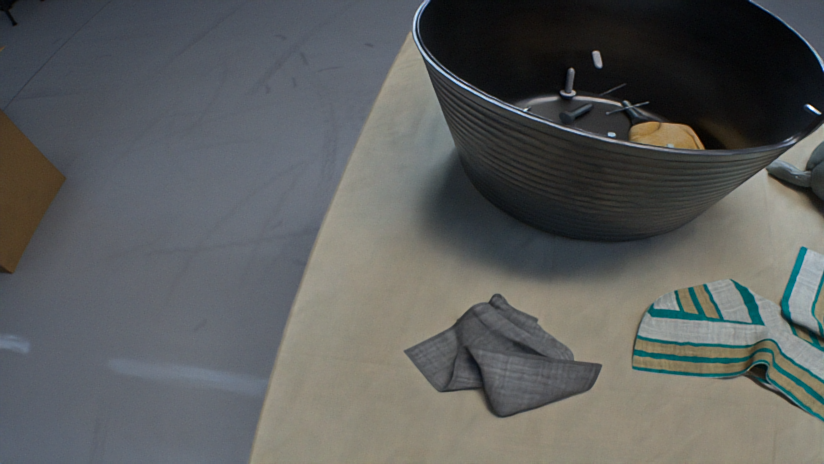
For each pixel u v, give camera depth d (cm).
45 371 130.4
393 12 183.9
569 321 56.3
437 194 61.4
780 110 49.0
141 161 155.6
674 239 60.1
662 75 60.5
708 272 58.7
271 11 185.4
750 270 59.0
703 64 55.8
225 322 136.7
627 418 52.9
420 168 62.7
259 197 150.4
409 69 69.1
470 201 61.1
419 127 65.0
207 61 173.5
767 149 37.9
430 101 66.8
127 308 137.5
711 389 54.1
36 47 184.5
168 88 168.3
